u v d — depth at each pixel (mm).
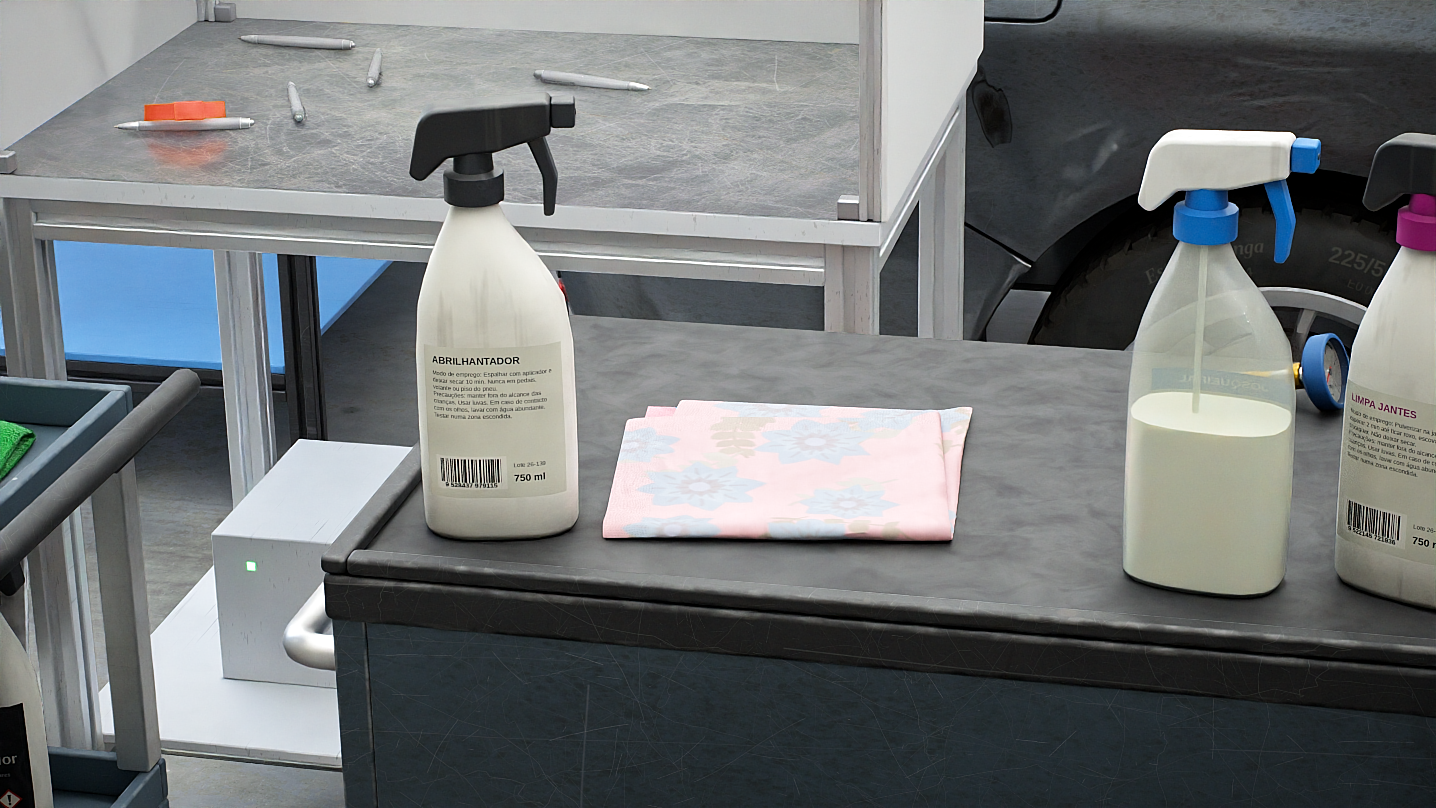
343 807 3522
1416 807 1692
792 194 2825
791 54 3281
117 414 2325
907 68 2796
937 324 3365
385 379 4793
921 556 1804
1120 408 2017
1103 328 3582
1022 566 1789
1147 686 1700
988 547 1815
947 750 1746
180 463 4488
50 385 2352
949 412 2004
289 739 3178
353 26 3423
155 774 2446
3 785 2354
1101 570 1782
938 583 1769
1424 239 1668
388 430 4595
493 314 1780
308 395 4204
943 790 1756
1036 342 3629
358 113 3098
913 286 3607
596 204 2806
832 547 1819
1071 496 1883
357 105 3125
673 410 2024
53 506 2027
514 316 1781
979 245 3558
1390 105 3388
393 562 1783
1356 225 3488
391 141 3004
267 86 3198
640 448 1957
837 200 2806
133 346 4279
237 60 3296
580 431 1995
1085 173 3493
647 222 2795
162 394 2206
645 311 3725
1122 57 3441
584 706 1790
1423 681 1662
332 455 3444
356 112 3101
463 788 1829
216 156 2967
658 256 2826
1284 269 3507
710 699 1769
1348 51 3381
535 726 1802
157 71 3260
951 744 1744
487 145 1762
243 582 3261
